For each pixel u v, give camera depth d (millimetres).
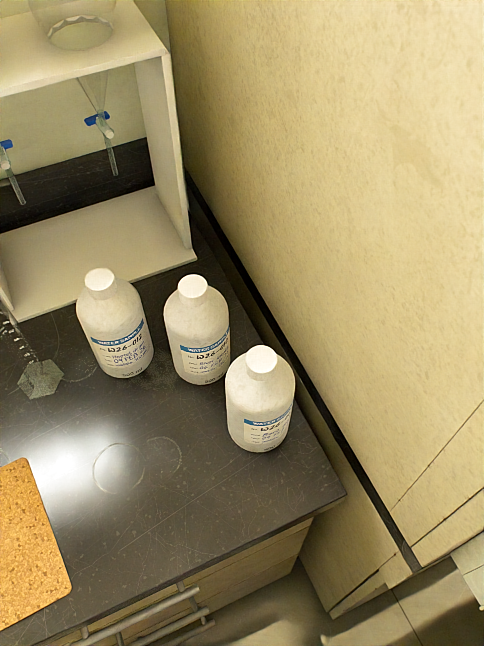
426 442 511
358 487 740
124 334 680
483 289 359
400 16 339
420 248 409
